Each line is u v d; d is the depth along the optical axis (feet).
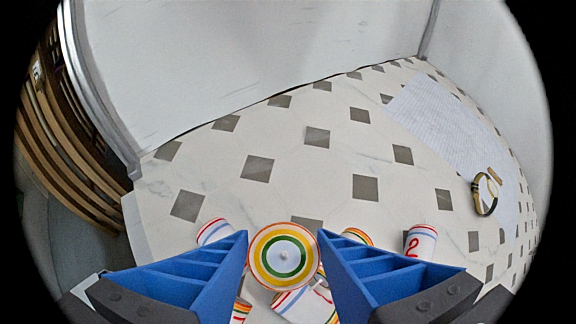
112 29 0.391
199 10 0.571
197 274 0.199
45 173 1.123
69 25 0.177
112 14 0.345
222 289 0.180
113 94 0.568
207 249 0.250
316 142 0.959
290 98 1.152
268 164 0.873
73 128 1.358
